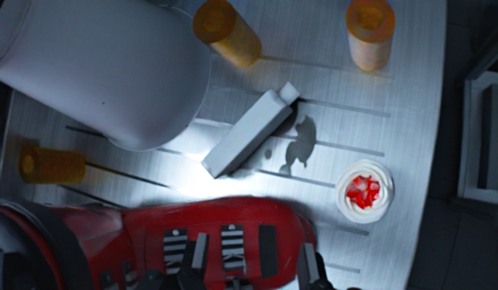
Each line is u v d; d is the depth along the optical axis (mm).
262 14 491
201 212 395
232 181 484
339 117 452
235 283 365
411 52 432
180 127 502
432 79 422
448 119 1186
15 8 238
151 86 422
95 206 404
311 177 456
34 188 587
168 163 512
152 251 361
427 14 428
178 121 494
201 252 225
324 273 224
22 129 542
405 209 420
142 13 402
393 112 434
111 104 396
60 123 578
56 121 581
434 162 1190
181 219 387
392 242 421
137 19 388
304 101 466
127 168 531
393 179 427
